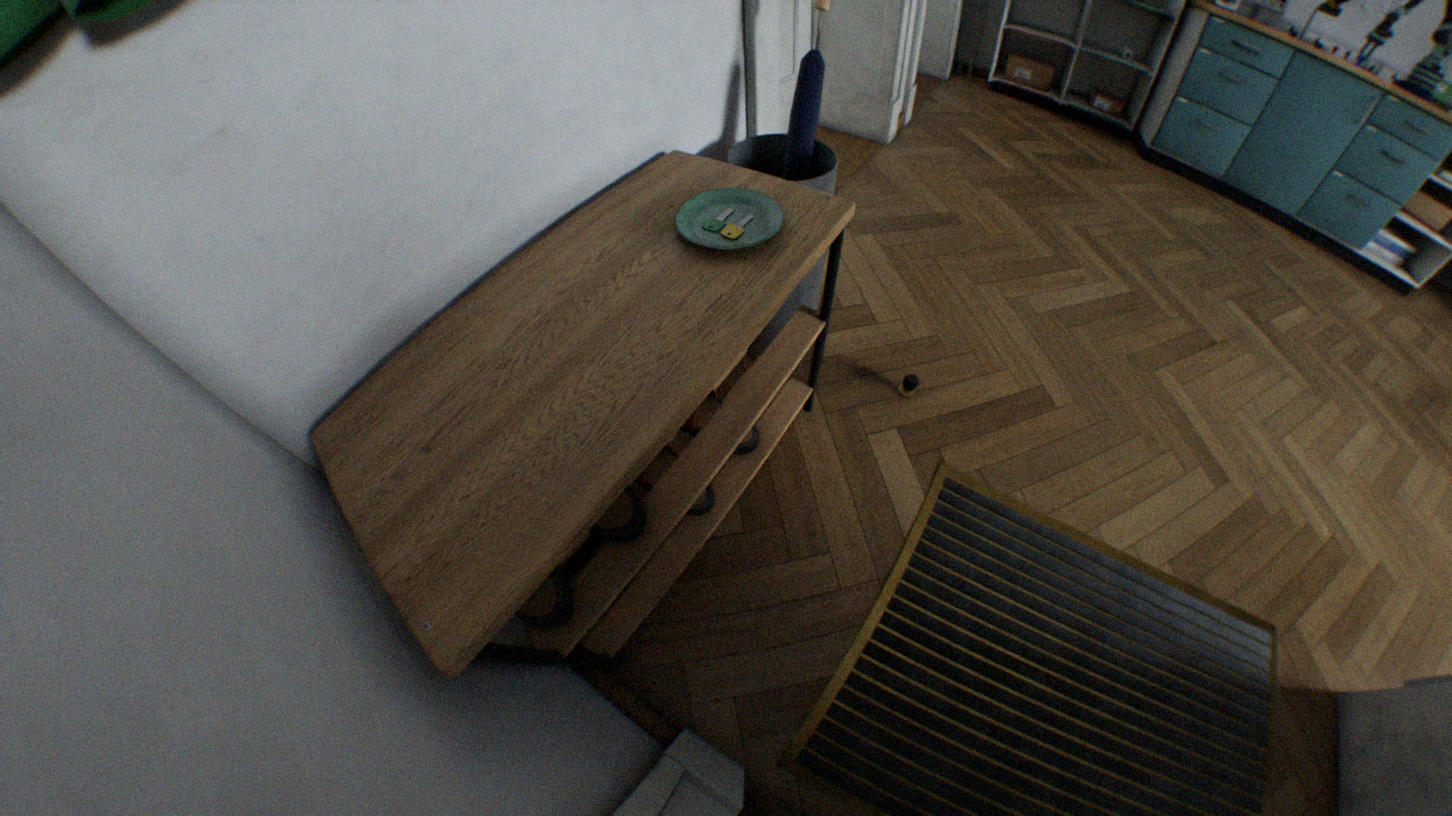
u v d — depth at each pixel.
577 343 0.399
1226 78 1.177
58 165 0.109
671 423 0.343
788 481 0.791
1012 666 0.508
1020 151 1.699
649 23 0.521
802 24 1.464
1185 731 0.352
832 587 0.650
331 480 0.300
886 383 0.922
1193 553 0.550
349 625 0.211
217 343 0.246
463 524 0.281
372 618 0.243
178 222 0.193
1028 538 0.651
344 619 0.211
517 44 0.391
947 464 0.780
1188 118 1.413
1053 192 1.453
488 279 0.473
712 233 0.491
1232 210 1.415
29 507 0.056
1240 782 0.263
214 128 0.194
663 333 0.401
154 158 0.164
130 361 0.160
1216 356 0.858
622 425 0.338
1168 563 0.553
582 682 0.492
